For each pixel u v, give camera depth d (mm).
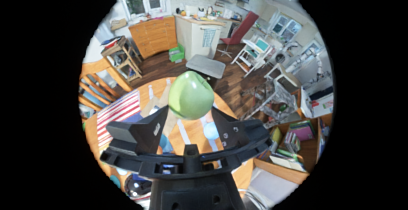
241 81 1550
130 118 263
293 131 631
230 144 72
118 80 255
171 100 89
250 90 1061
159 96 353
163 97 352
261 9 1605
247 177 222
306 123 504
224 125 86
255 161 757
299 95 800
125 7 500
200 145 282
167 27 1153
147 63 1383
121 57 697
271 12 1508
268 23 2027
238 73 1662
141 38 998
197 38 983
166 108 100
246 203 440
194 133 304
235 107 1224
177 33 1363
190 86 81
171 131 289
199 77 114
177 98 83
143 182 113
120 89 970
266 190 350
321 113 468
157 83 387
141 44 1093
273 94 530
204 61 785
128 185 78
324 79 685
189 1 1053
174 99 85
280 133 927
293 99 547
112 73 212
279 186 298
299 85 1089
